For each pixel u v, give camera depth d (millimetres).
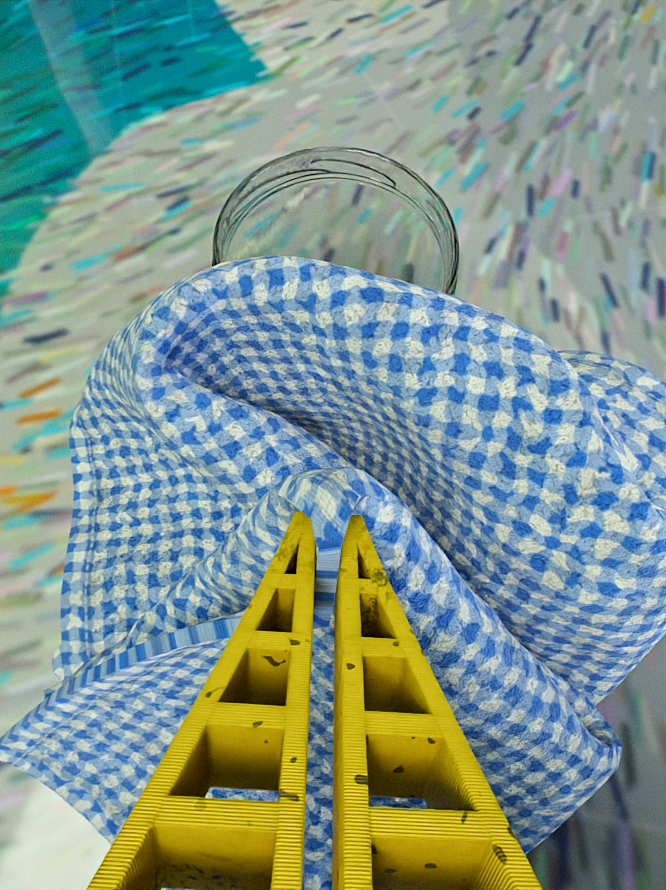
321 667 150
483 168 291
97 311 262
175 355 164
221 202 281
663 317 267
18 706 212
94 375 221
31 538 231
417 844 64
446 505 176
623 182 290
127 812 191
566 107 304
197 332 163
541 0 328
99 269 269
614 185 289
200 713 74
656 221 283
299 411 201
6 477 238
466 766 71
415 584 126
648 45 319
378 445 197
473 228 280
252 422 165
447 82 308
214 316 159
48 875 196
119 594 209
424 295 148
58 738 182
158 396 156
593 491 139
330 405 190
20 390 250
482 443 148
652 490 147
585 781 161
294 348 167
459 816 66
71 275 268
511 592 167
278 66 309
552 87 308
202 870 68
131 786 189
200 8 321
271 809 65
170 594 190
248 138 294
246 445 162
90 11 319
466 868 67
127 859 59
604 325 265
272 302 151
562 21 324
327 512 101
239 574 159
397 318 145
